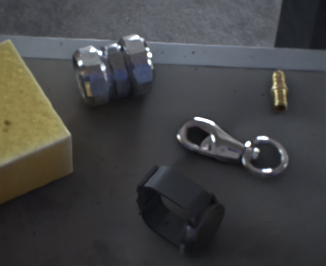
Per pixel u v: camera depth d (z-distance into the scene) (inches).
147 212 29.46
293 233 29.78
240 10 82.17
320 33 52.36
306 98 32.78
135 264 29.08
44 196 30.38
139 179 30.81
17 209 30.09
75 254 29.23
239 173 31.00
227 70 33.41
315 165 31.23
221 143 31.05
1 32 80.30
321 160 31.34
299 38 54.23
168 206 30.25
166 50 33.88
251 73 33.36
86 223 29.85
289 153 31.48
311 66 33.58
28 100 30.02
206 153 31.09
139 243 29.49
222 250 29.40
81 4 82.24
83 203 30.26
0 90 30.22
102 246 29.41
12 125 29.44
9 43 31.36
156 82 33.06
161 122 32.10
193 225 27.48
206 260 29.20
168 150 31.46
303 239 29.67
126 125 32.00
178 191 27.67
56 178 30.59
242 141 31.13
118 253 29.28
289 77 33.28
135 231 29.72
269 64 33.60
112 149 31.45
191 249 27.91
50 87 32.85
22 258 29.12
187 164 31.16
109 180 30.76
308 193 30.62
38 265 29.00
